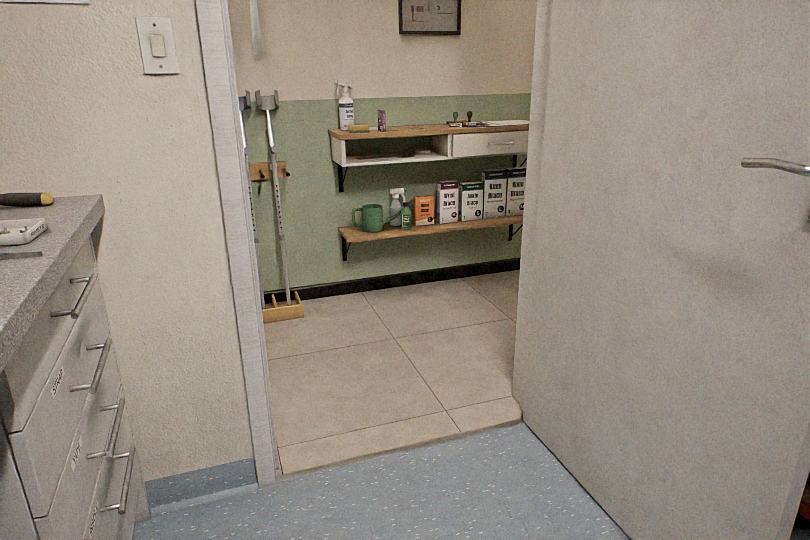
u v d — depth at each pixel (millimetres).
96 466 1076
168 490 1576
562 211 1563
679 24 1109
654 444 1328
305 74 2612
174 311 1419
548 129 1577
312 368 2303
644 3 1187
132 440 1440
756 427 1058
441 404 2054
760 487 1066
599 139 1377
